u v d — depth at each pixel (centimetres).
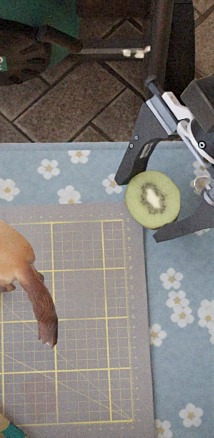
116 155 124.8
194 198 123.2
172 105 116.3
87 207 122.4
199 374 116.8
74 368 116.6
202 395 116.1
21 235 109.3
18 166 124.3
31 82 225.0
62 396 115.6
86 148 125.1
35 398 115.5
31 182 123.7
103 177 124.0
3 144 125.4
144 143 117.7
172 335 118.1
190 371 116.9
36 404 115.3
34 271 108.8
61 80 225.8
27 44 191.4
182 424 115.1
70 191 123.4
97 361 116.8
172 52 204.5
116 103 223.7
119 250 120.9
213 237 121.8
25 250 108.7
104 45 214.7
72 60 214.2
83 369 116.5
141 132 117.8
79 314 118.5
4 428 113.6
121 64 226.6
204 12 231.1
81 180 123.8
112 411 115.1
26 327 117.9
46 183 123.6
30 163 124.4
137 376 116.3
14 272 108.2
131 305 118.8
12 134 221.3
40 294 108.9
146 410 115.2
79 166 124.4
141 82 225.3
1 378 116.1
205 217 114.6
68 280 119.7
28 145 125.3
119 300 119.0
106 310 118.6
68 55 213.9
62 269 120.1
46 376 116.2
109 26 229.5
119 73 226.2
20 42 190.7
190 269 120.5
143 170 120.7
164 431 114.8
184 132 113.6
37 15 189.0
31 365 116.6
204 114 104.1
